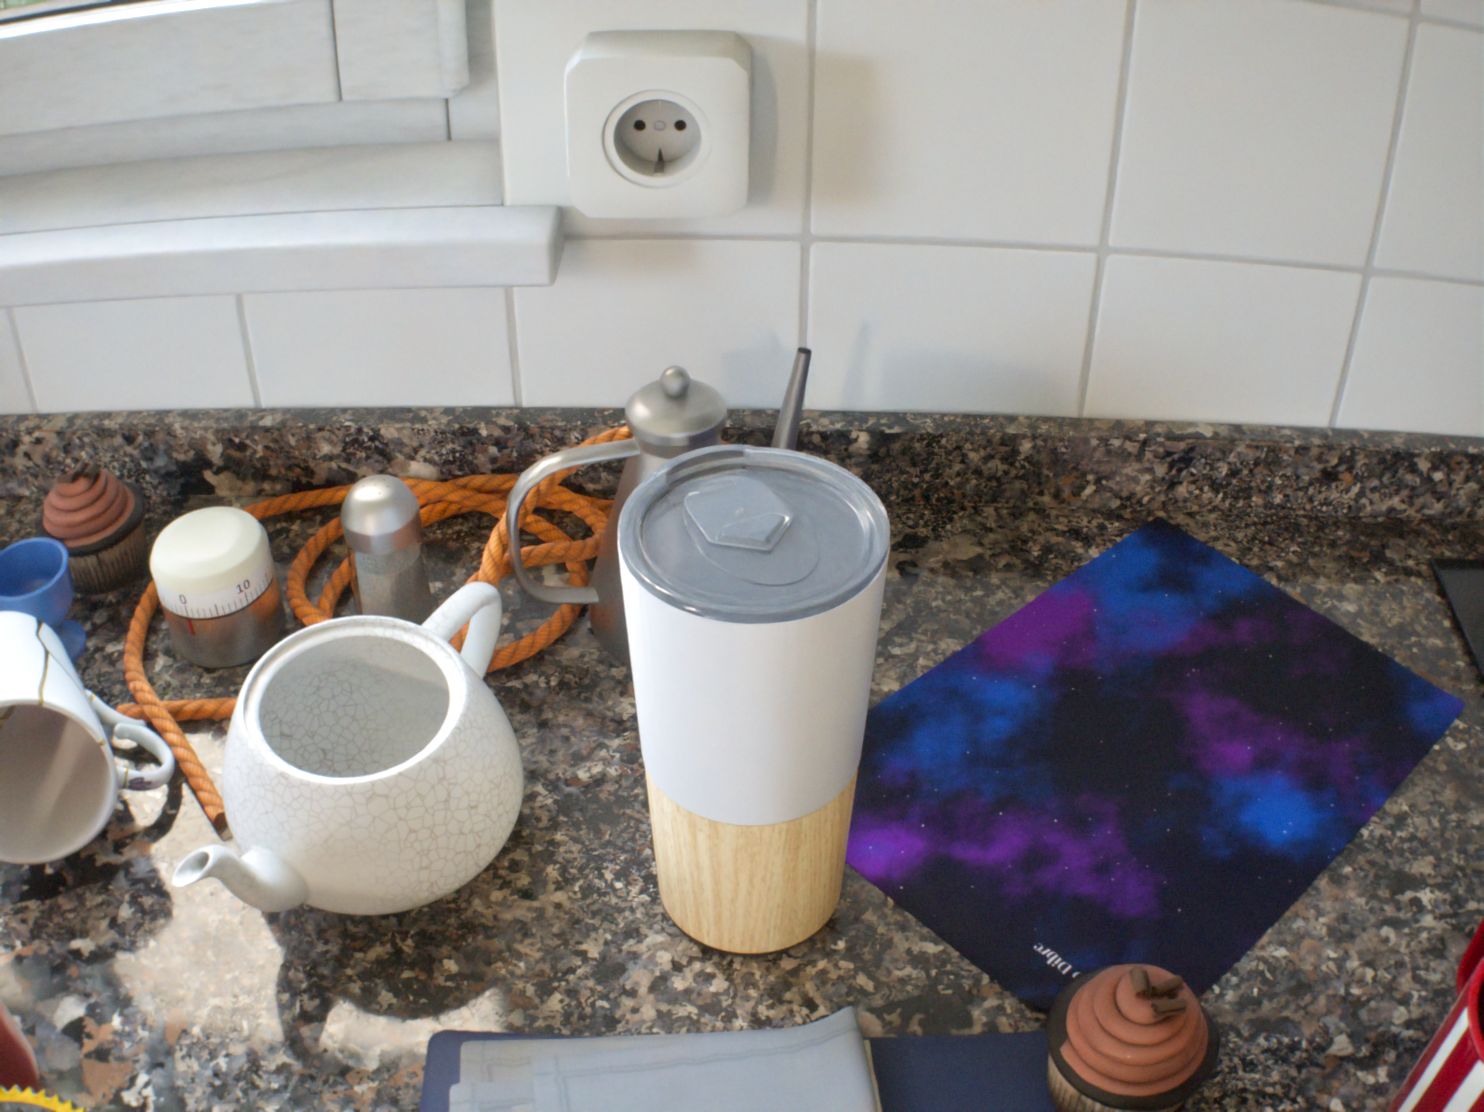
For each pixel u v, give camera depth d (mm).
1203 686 704
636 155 684
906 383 788
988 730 682
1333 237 723
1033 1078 534
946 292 752
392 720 660
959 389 789
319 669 639
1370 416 793
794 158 707
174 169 774
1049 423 790
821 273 747
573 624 736
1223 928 590
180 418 789
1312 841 626
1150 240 729
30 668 586
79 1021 537
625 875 614
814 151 704
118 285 702
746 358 779
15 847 595
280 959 571
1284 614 746
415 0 713
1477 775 654
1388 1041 540
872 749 672
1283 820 636
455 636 680
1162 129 690
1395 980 564
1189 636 733
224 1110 512
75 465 799
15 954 560
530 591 694
